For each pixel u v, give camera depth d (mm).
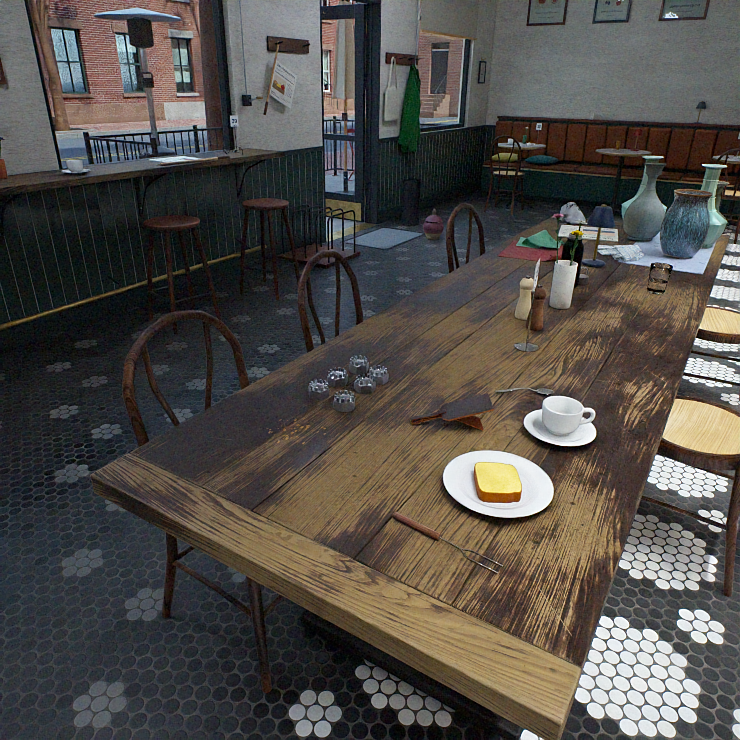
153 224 3513
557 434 1251
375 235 6127
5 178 3119
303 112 5147
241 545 956
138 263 4080
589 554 948
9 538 2046
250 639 1687
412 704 1516
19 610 1770
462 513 1033
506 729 1422
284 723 1468
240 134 4592
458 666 763
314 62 5113
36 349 3470
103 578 1886
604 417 1339
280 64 4706
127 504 1084
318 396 1388
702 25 6794
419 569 913
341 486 1099
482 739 1438
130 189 3890
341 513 1030
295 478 1119
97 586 1857
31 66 3207
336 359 1601
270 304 4215
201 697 1527
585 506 1055
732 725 1477
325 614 873
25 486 2306
